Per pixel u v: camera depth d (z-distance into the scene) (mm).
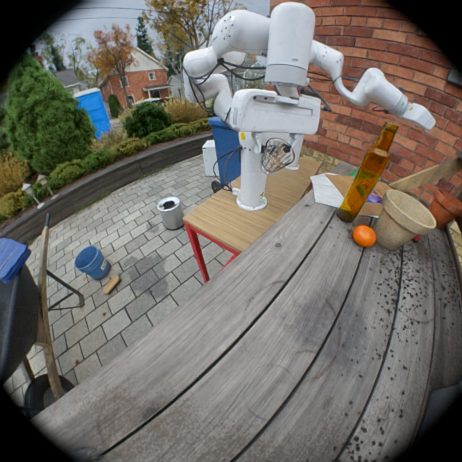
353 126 982
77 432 85
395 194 282
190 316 215
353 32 552
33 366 583
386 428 90
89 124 2488
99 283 1148
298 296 235
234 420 126
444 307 180
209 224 548
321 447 94
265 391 148
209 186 2175
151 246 1444
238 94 218
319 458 85
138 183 2329
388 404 110
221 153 1536
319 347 181
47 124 1839
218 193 681
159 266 1293
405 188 467
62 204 1678
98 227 1635
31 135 1653
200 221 559
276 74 194
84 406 111
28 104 1360
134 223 1671
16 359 280
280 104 237
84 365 701
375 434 89
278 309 222
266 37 179
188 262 1326
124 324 942
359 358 161
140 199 2001
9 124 1318
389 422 94
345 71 769
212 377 161
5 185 1536
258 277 260
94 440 85
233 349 185
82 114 2315
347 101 900
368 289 232
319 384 147
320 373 157
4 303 514
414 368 131
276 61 180
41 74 1299
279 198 657
